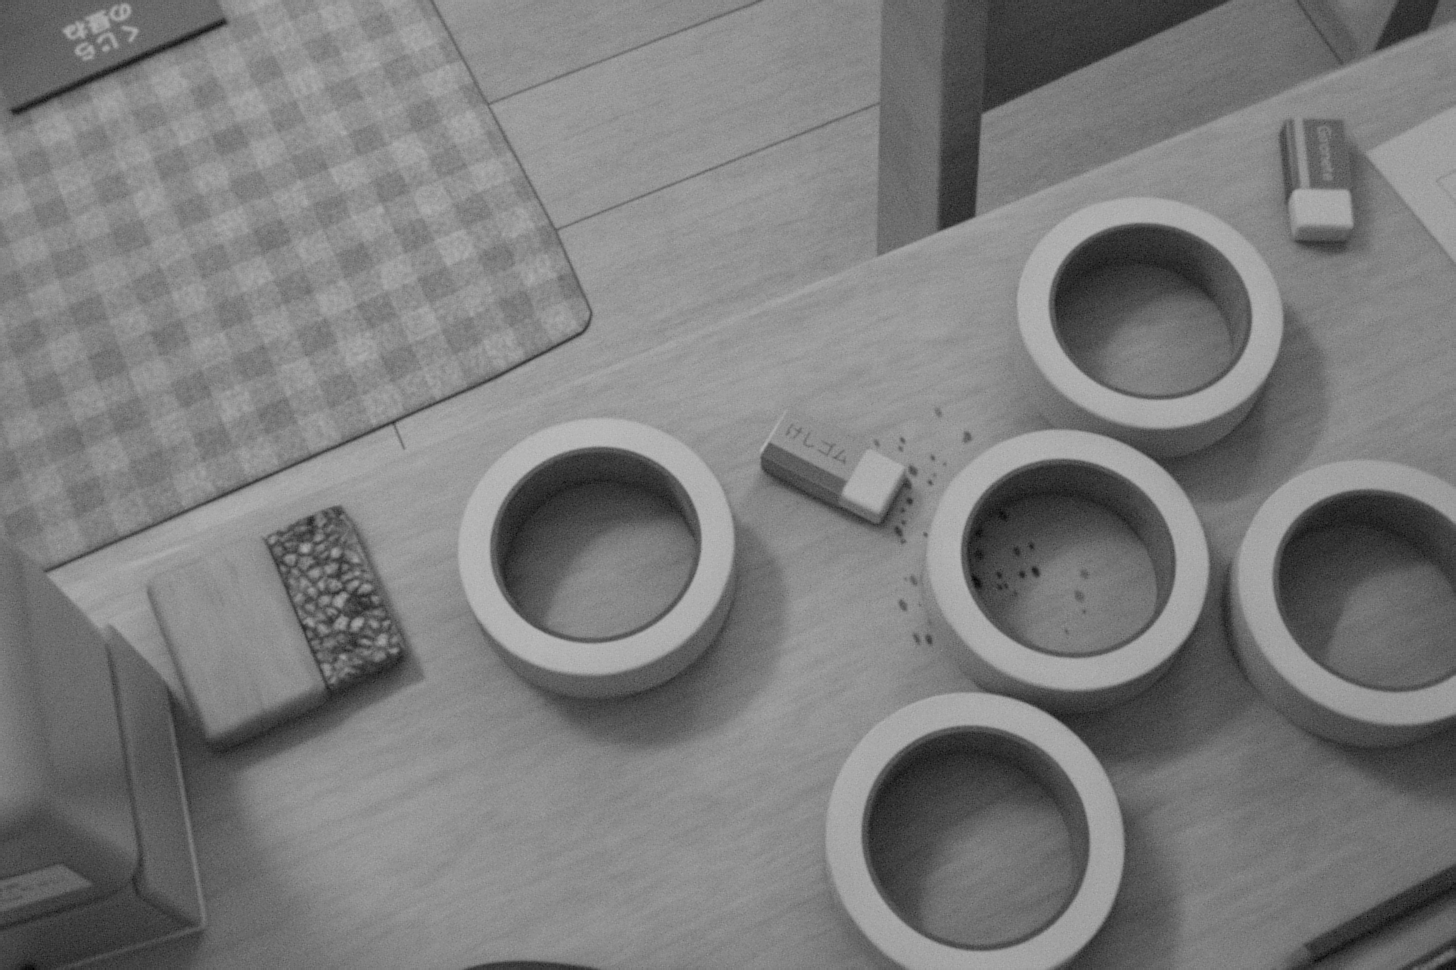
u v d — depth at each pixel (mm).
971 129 917
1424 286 788
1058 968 654
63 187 1685
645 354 784
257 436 1580
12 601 572
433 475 763
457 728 719
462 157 1689
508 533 739
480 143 1695
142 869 631
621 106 1713
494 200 1670
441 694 725
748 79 1722
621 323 1621
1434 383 769
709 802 705
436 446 768
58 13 1753
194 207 1674
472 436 770
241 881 697
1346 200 792
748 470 761
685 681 725
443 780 711
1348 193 793
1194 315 785
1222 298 778
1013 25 917
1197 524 715
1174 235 770
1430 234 798
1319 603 732
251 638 721
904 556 744
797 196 1669
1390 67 833
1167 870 691
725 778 709
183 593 729
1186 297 788
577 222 1664
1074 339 781
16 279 1647
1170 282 791
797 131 1697
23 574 581
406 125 1705
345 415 1586
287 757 716
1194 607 701
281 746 718
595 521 753
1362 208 804
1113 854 665
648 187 1677
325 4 1763
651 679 714
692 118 1706
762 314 790
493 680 727
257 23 1755
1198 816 699
